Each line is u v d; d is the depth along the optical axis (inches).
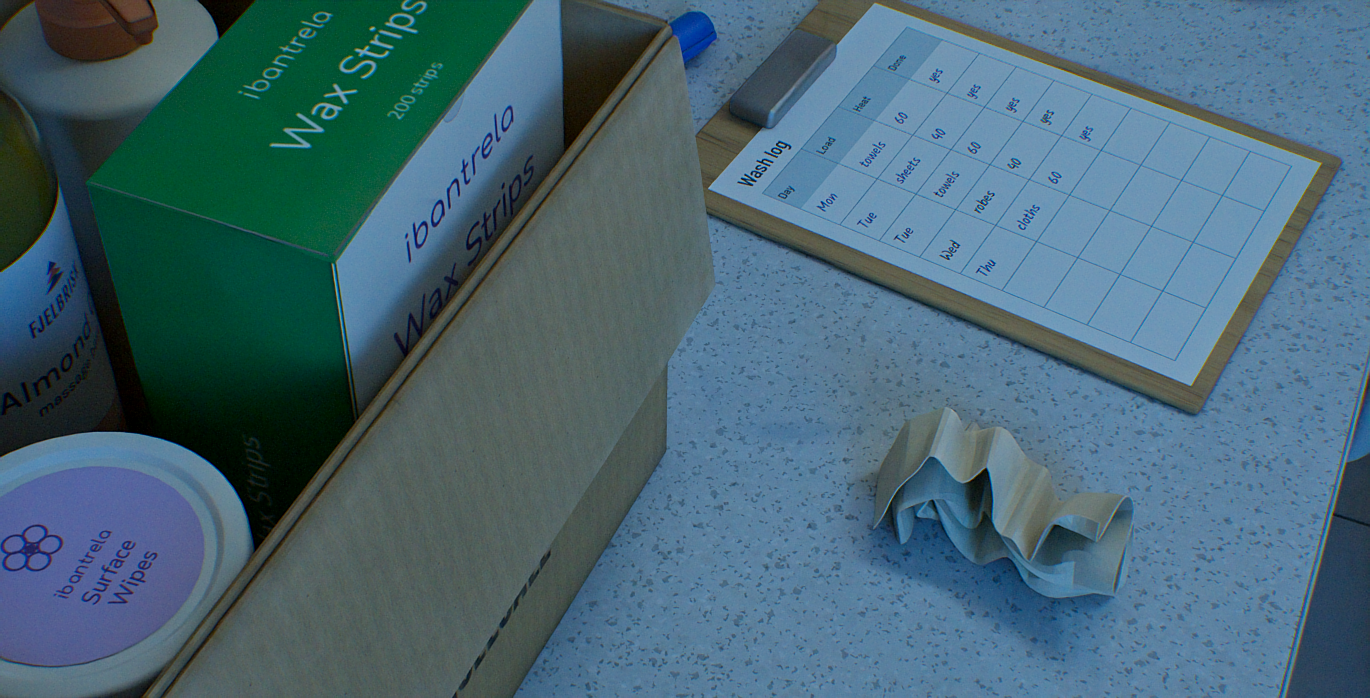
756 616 26.49
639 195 22.73
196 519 18.96
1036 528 26.48
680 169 23.60
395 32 20.89
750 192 32.03
